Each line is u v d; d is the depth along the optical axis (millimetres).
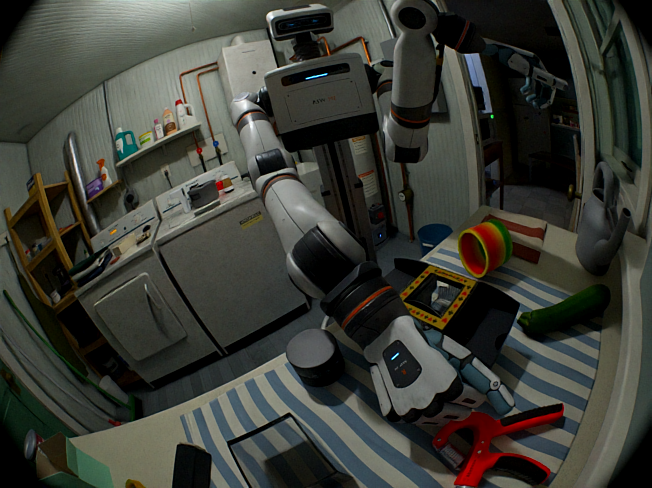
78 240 1208
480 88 1445
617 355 93
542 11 630
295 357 274
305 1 1199
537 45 1595
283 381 297
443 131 1457
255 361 1405
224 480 153
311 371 259
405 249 2115
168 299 1165
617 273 187
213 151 1738
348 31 1556
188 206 1317
